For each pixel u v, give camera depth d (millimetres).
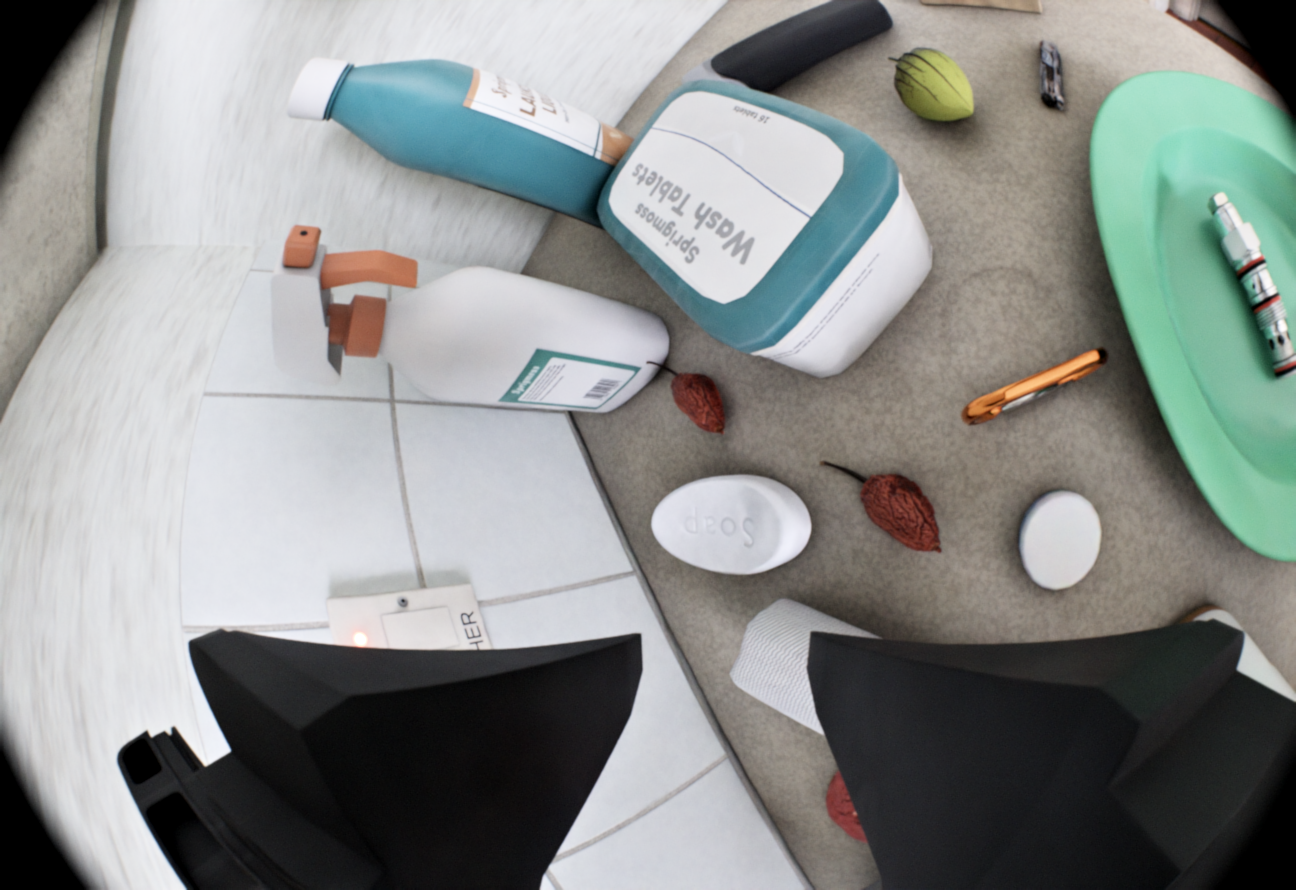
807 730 206
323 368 178
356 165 251
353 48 152
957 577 158
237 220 206
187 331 161
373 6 127
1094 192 74
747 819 208
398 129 145
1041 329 128
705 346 266
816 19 150
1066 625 113
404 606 182
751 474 243
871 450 193
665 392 290
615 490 325
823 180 120
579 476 332
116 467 88
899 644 54
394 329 181
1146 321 71
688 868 165
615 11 226
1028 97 98
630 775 197
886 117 166
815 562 213
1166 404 66
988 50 103
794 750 210
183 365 152
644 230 183
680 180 167
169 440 129
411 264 165
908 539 158
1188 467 57
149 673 63
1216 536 51
